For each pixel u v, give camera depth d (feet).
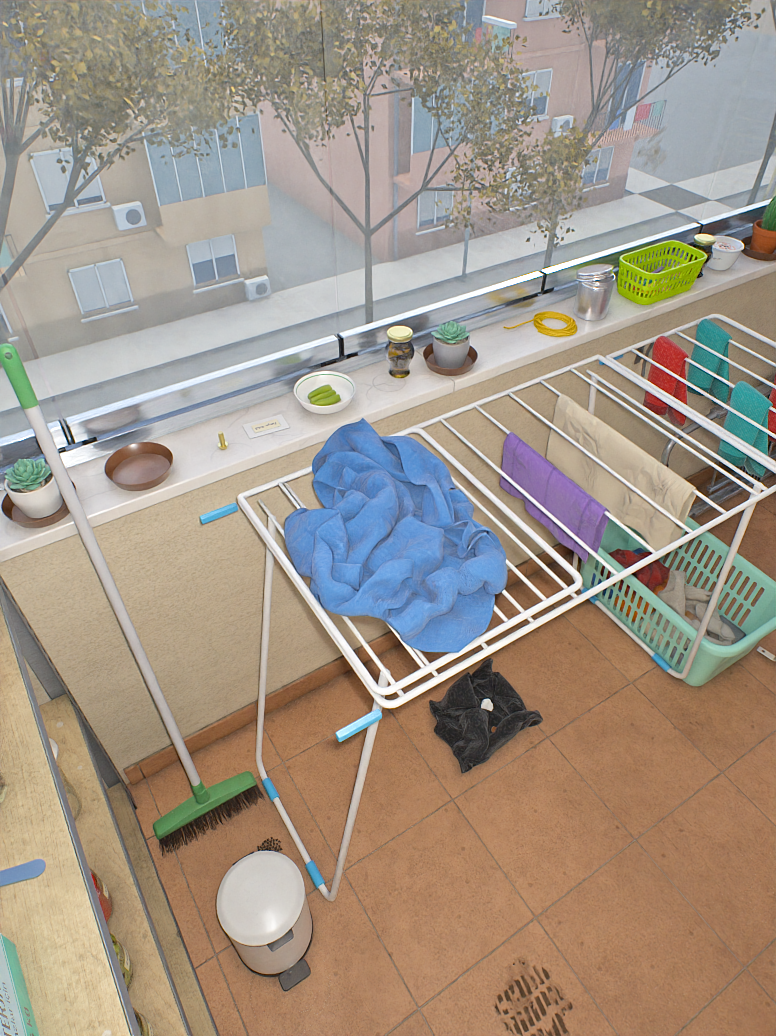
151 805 5.972
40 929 2.533
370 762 6.262
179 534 4.679
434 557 3.764
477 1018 4.918
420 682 6.853
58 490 3.987
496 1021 4.907
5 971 2.281
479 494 6.368
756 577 6.883
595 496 5.257
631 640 7.228
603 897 5.483
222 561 5.062
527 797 6.046
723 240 6.381
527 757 6.307
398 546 3.889
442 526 4.024
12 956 2.412
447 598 3.555
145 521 4.455
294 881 4.725
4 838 2.759
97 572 4.181
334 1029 4.867
